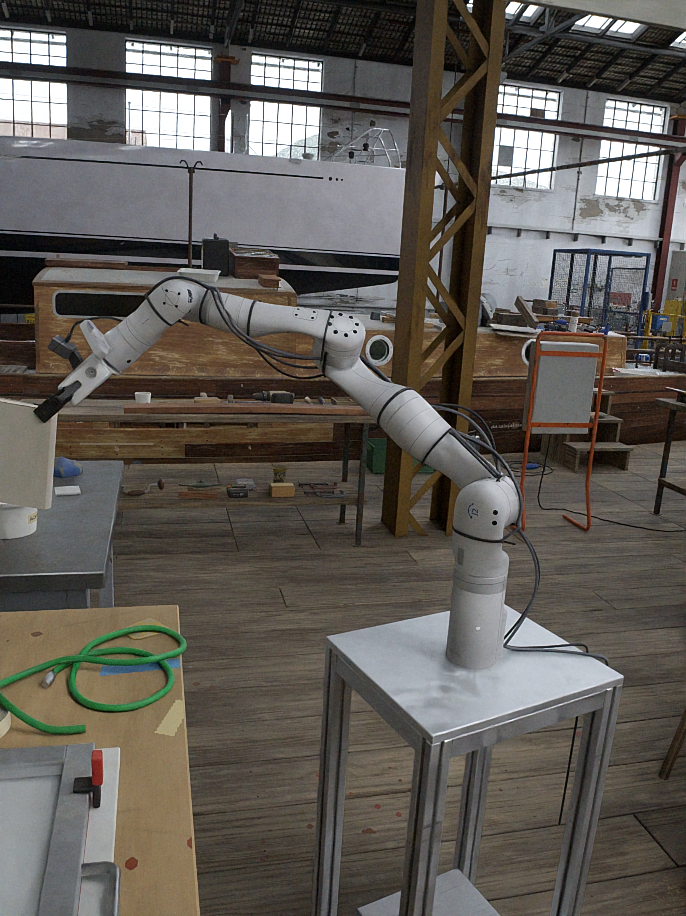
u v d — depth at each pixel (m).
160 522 4.512
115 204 12.774
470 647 1.289
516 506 1.255
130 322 1.385
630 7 2.525
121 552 4.012
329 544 4.306
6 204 12.022
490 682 1.256
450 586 3.810
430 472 5.964
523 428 4.683
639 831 2.134
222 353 6.419
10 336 8.017
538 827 2.139
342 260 15.490
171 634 1.318
